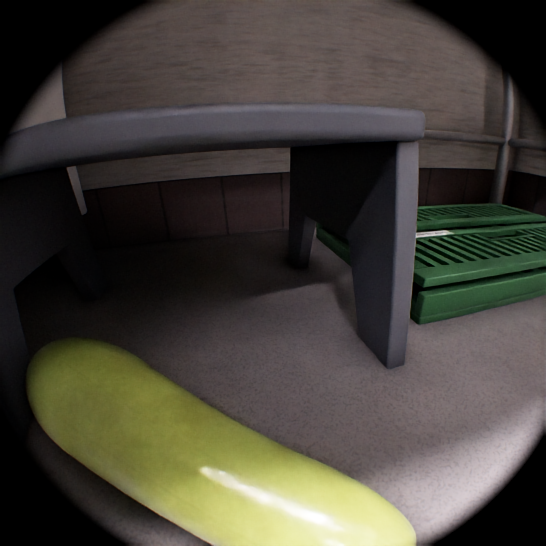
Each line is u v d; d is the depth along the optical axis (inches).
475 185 33.19
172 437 5.46
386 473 7.00
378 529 4.08
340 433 8.30
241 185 27.44
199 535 4.68
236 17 20.95
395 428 8.29
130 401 6.04
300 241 18.59
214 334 13.32
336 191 12.52
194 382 10.51
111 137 5.71
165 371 11.08
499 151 29.23
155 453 5.23
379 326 10.78
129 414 5.78
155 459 5.16
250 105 6.33
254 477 4.85
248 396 9.82
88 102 21.31
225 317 14.66
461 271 12.92
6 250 8.72
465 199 33.75
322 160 13.38
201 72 22.43
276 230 30.23
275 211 29.31
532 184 30.98
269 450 5.49
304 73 24.15
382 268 10.02
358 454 7.61
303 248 19.00
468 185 32.96
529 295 14.51
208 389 10.17
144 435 5.47
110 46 19.69
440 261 14.77
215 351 12.16
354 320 13.93
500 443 7.24
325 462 7.46
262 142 7.20
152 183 25.55
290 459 5.35
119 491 6.60
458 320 13.40
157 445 5.33
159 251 25.35
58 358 6.89
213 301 16.31
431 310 12.96
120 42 19.77
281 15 21.53
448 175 31.78
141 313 15.34
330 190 13.09
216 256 23.43
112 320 14.73
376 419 8.66
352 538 3.95
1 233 8.46
